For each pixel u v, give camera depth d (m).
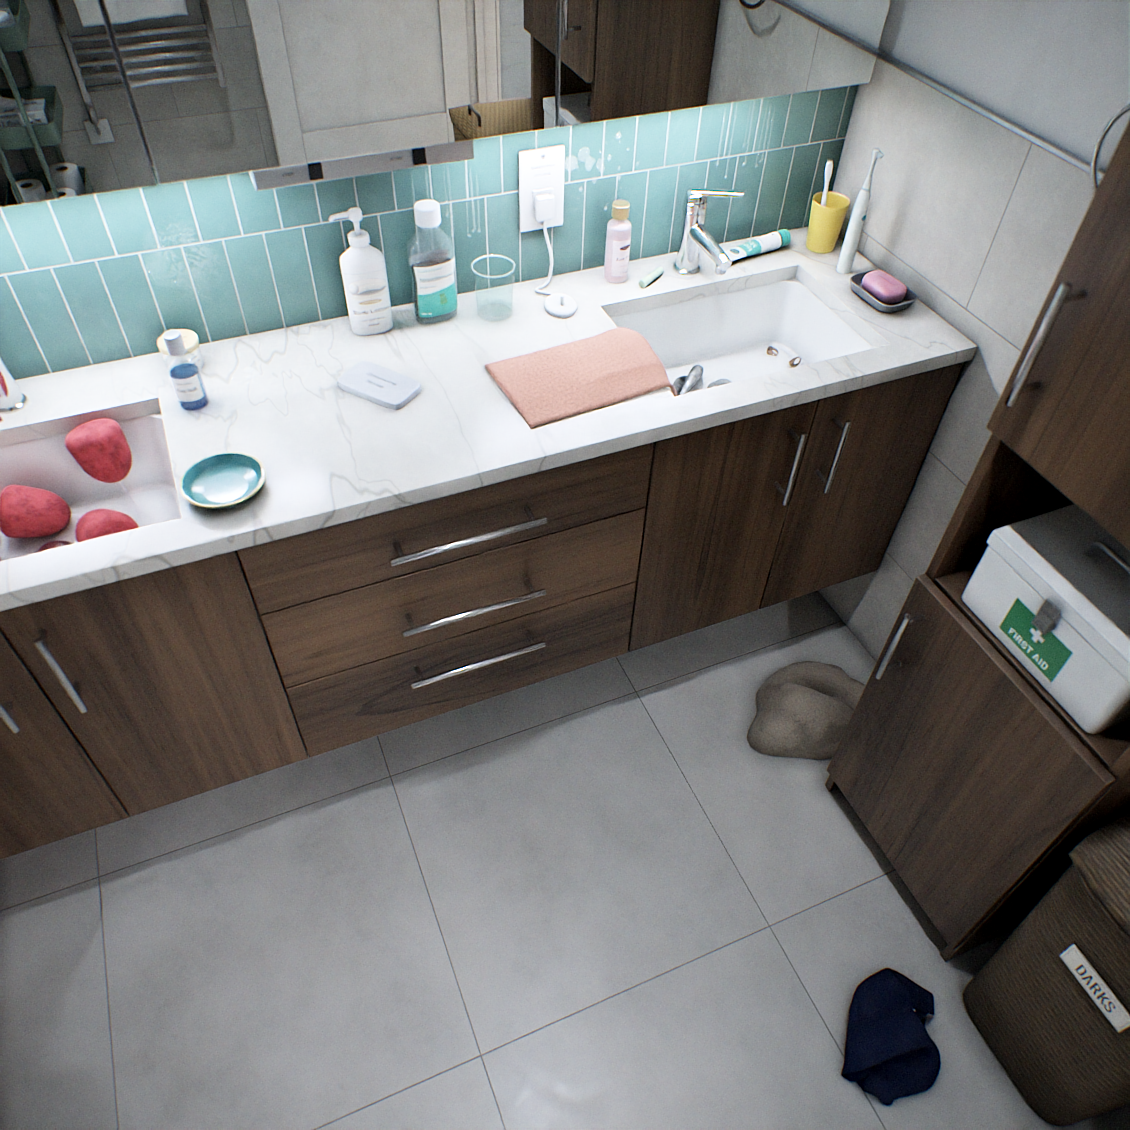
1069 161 1.373
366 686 1.638
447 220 1.601
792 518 1.807
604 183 1.673
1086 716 1.251
